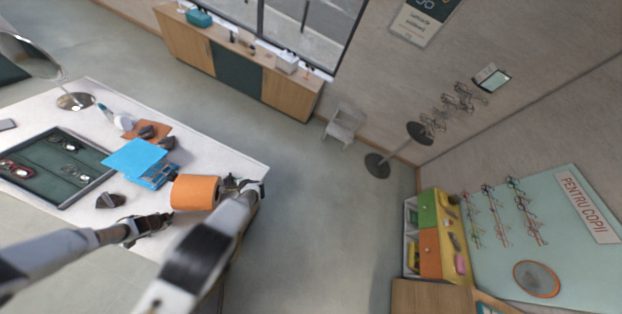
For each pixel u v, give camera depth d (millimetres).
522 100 1614
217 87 2358
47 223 1209
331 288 1518
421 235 1699
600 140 1118
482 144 1876
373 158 2505
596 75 1283
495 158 1679
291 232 1662
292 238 1637
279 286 1415
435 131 2151
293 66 1942
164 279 246
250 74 2081
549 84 1468
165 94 2051
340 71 2010
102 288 1130
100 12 2439
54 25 2092
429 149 2380
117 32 2337
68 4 2337
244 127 2143
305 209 1825
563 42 1273
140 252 662
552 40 1284
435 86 1781
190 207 703
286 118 2442
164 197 780
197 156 923
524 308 1085
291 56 1935
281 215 1718
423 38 1529
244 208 377
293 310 1362
